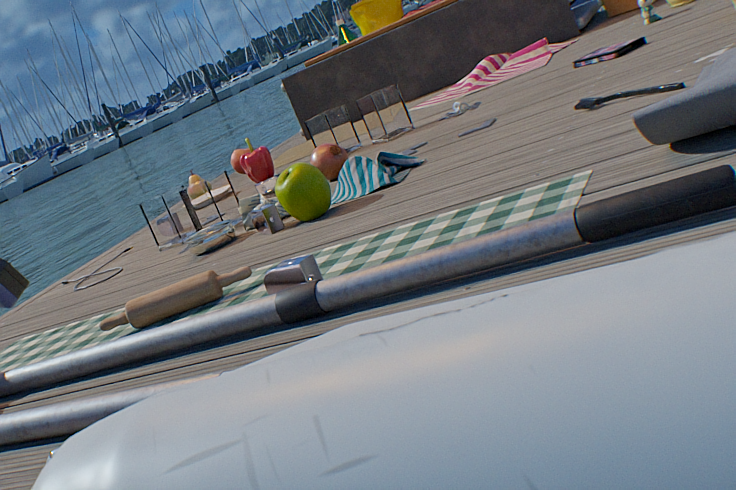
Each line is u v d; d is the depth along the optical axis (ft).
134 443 1.176
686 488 0.794
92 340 4.382
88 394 3.438
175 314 4.080
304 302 3.059
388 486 0.938
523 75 7.058
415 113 7.726
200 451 1.096
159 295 4.058
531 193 3.454
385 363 1.039
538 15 8.104
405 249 3.470
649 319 0.881
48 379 3.798
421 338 1.049
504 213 3.344
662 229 2.488
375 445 0.965
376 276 2.914
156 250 6.496
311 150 8.331
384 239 3.768
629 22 7.356
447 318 1.080
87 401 2.920
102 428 1.280
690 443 0.799
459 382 0.952
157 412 1.214
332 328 2.918
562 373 0.892
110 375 3.581
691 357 0.829
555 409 0.875
